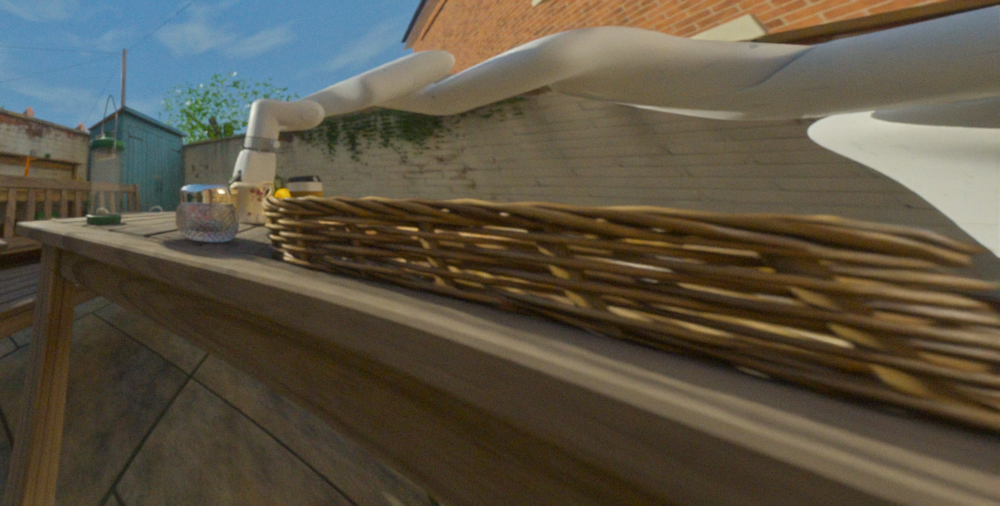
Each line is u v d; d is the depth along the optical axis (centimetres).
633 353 10.4
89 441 73.8
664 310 11.3
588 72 45.3
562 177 200.0
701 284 11.1
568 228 12.0
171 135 405.3
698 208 180.4
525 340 10.0
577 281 11.6
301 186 48.4
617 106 196.2
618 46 43.5
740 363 10.6
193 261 17.5
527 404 9.0
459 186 222.4
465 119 227.1
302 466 71.3
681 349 11.0
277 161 320.3
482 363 9.4
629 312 11.8
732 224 10.9
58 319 38.8
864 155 43.9
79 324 133.6
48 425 36.1
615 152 193.1
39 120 300.1
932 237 10.6
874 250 10.5
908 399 10.0
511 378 9.1
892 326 10.1
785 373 10.4
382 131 254.2
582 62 43.9
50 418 36.4
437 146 233.1
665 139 187.6
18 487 34.0
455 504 12.8
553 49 44.2
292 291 12.9
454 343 9.7
